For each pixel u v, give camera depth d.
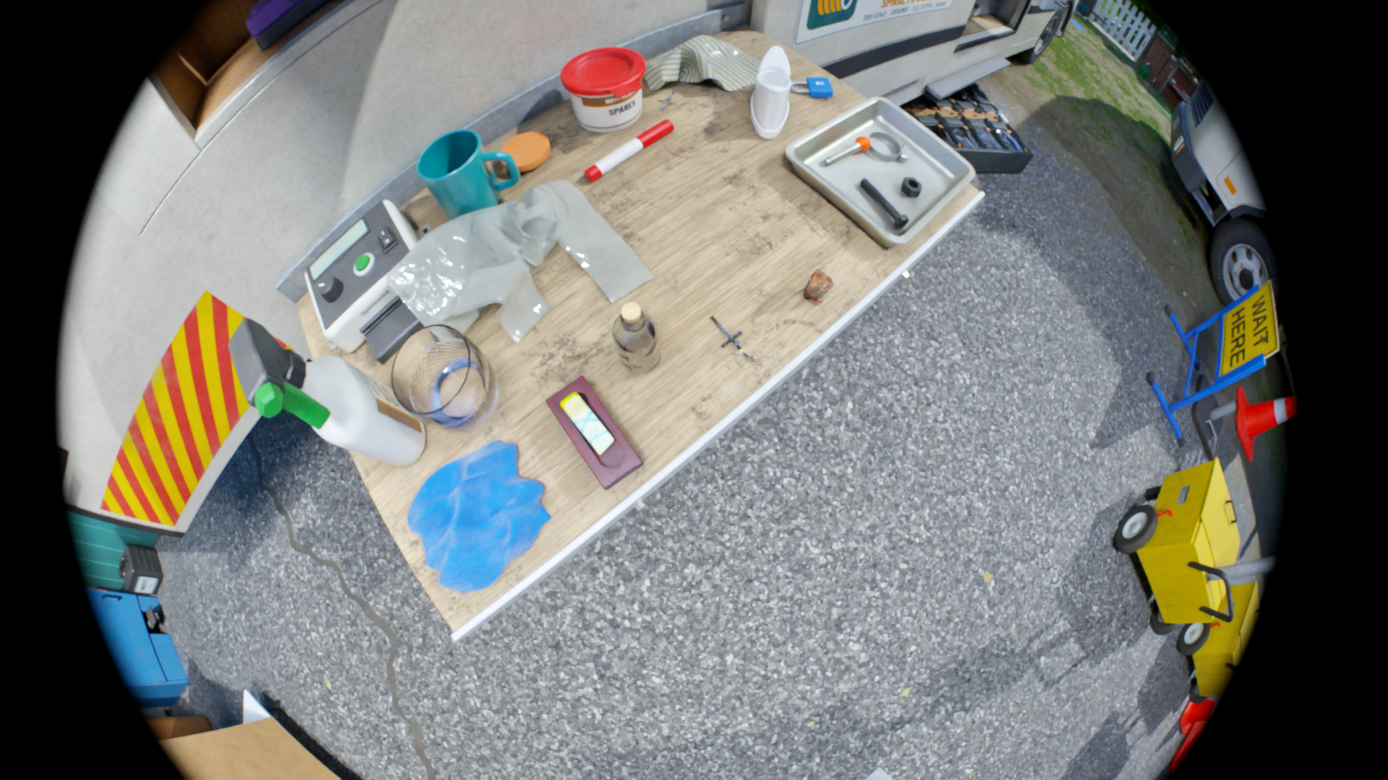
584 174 0.532
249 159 0.310
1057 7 0.915
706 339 0.481
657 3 0.532
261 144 0.310
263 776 0.600
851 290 0.496
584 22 0.497
